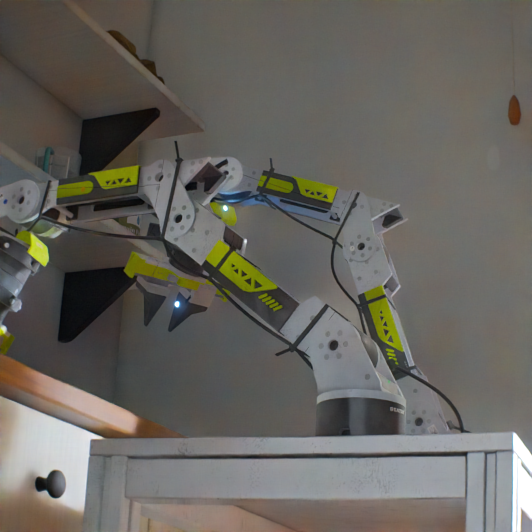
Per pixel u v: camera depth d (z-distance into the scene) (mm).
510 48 2280
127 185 1467
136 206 1527
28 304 2172
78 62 2159
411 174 2288
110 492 1099
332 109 2406
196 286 1849
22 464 1354
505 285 2142
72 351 2291
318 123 2410
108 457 1120
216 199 1844
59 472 1371
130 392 2403
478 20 2328
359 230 1722
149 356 2410
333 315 1292
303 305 1313
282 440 1058
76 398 1410
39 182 1876
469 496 985
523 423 2052
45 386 1354
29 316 2172
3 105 2145
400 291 2225
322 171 2372
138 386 2399
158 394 2374
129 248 2140
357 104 2385
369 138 2350
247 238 2397
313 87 2441
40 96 2255
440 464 1004
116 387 2420
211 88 2548
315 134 2405
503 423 2067
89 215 1558
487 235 2185
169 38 2639
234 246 1371
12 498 1330
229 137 2490
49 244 2144
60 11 1991
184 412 2338
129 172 1472
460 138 2267
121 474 1101
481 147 2243
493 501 984
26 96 2213
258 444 1064
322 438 1045
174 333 2402
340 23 2461
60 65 2173
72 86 2250
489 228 2188
